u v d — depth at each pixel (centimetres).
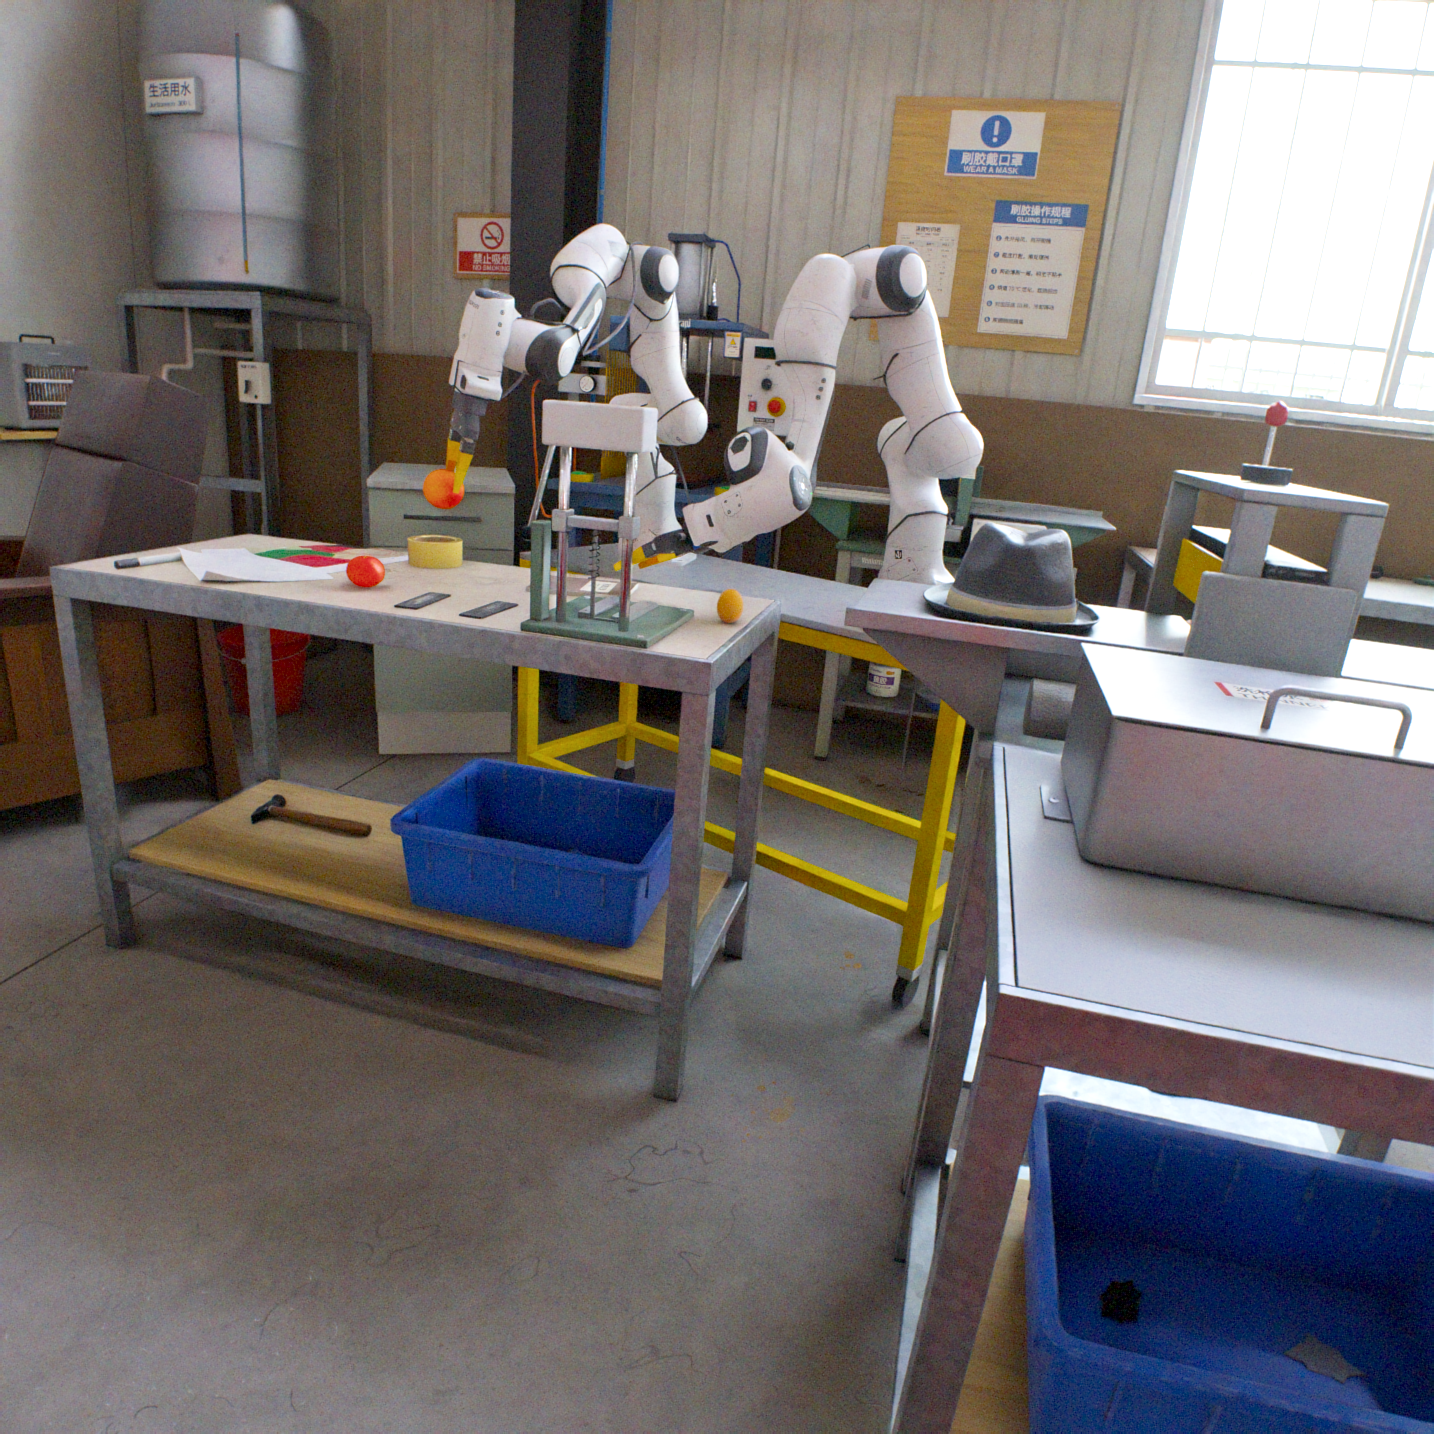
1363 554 100.4
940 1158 122.0
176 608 154.2
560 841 194.2
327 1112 147.2
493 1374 109.1
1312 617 101.6
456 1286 120.0
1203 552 126.1
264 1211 128.2
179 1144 138.0
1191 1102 133.9
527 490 352.1
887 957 203.3
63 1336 107.6
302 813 197.2
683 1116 153.2
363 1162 138.3
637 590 175.5
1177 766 74.4
